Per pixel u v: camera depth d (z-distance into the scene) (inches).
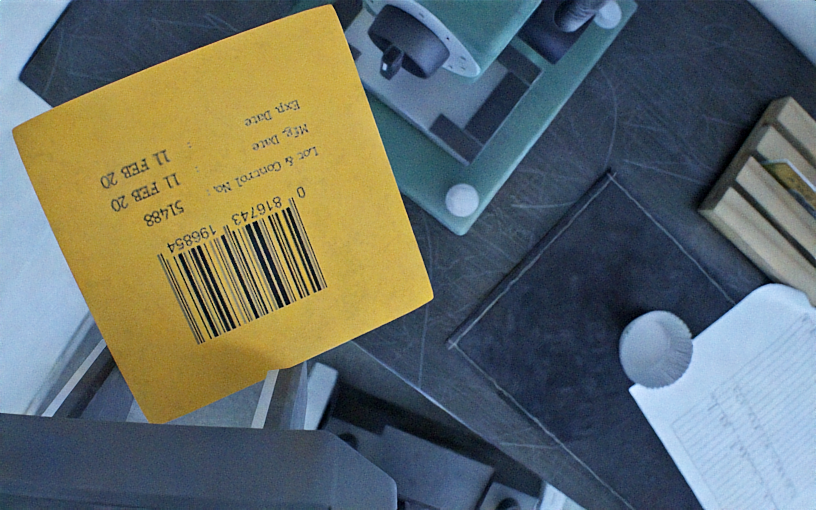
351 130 7.43
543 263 24.90
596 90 24.65
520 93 22.39
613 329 25.22
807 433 25.97
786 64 24.89
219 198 7.12
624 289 25.12
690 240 25.26
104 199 6.71
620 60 24.60
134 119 6.64
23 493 5.06
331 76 7.22
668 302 25.24
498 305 24.95
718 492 25.98
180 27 23.79
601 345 25.25
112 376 7.70
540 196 24.87
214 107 6.89
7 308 38.43
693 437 25.72
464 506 54.61
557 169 24.82
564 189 24.89
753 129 24.95
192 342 7.35
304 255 7.56
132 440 5.66
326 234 7.59
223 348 7.48
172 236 7.03
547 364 25.21
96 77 23.78
